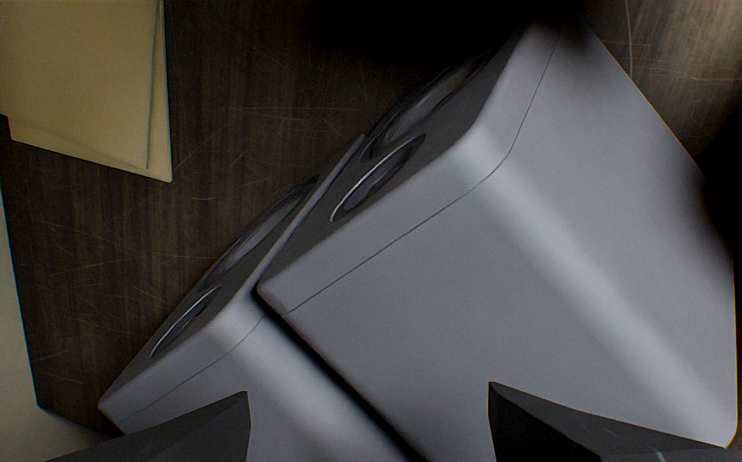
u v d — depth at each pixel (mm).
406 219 229
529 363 243
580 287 225
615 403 240
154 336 362
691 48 329
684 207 302
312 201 337
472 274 232
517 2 343
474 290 235
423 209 226
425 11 358
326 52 383
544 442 161
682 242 282
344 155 370
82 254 511
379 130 348
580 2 334
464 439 268
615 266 233
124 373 340
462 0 350
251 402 292
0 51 438
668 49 333
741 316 387
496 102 229
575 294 226
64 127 452
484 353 246
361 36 374
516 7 344
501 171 217
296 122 409
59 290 538
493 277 230
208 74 410
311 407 288
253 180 437
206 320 288
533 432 167
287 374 286
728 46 324
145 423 320
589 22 337
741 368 402
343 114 398
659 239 268
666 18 326
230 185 443
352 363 266
